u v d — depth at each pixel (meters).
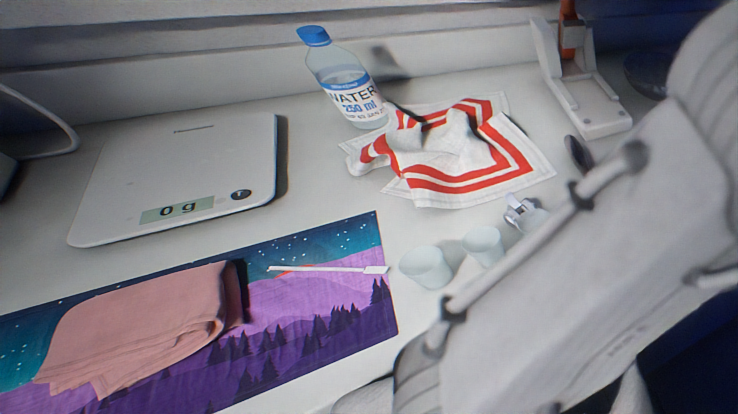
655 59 0.778
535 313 0.126
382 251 0.429
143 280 0.354
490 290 0.141
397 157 0.481
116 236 0.361
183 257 0.377
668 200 0.107
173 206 0.393
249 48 0.504
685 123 0.112
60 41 0.411
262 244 0.404
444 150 0.552
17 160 0.402
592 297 0.113
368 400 0.301
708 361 1.297
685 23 0.933
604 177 0.116
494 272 0.132
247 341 0.341
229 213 0.419
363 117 0.532
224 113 0.514
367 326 0.373
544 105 0.676
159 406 0.297
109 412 0.287
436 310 0.399
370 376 0.346
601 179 0.116
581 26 0.595
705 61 0.108
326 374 0.339
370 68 0.603
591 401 0.277
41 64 0.411
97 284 0.344
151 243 0.379
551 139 0.619
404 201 0.481
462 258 0.446
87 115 0.450
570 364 0.140
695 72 0.111
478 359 0.128
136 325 0.316
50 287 0.334
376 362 0.354
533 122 0.639
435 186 0.486
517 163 0.565
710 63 0.106
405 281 0.412
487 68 0.717
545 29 0.612
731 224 0.118
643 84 0.682
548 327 0.120
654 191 0.111
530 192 0.535
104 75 0.437
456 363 0.135
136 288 0.333
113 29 0.428
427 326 0.386
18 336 0.305
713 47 0.107
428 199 0.465
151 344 0.310
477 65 0.704
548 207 0.524
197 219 0.392
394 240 0.442
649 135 0.119
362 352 0.357
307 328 0.359
